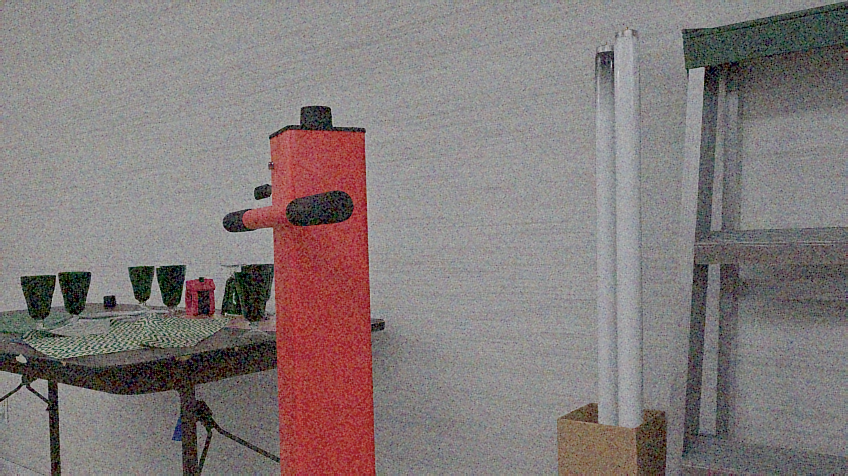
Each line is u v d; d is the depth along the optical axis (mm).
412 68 1535
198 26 2005
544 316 1350
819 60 1059
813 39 943
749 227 1124
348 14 1648
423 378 1533
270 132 1825
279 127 1803
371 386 617
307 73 1736
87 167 2405
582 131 1295
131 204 2240
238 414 1928
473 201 1445
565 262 1321
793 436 1091
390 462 1596
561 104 1320
